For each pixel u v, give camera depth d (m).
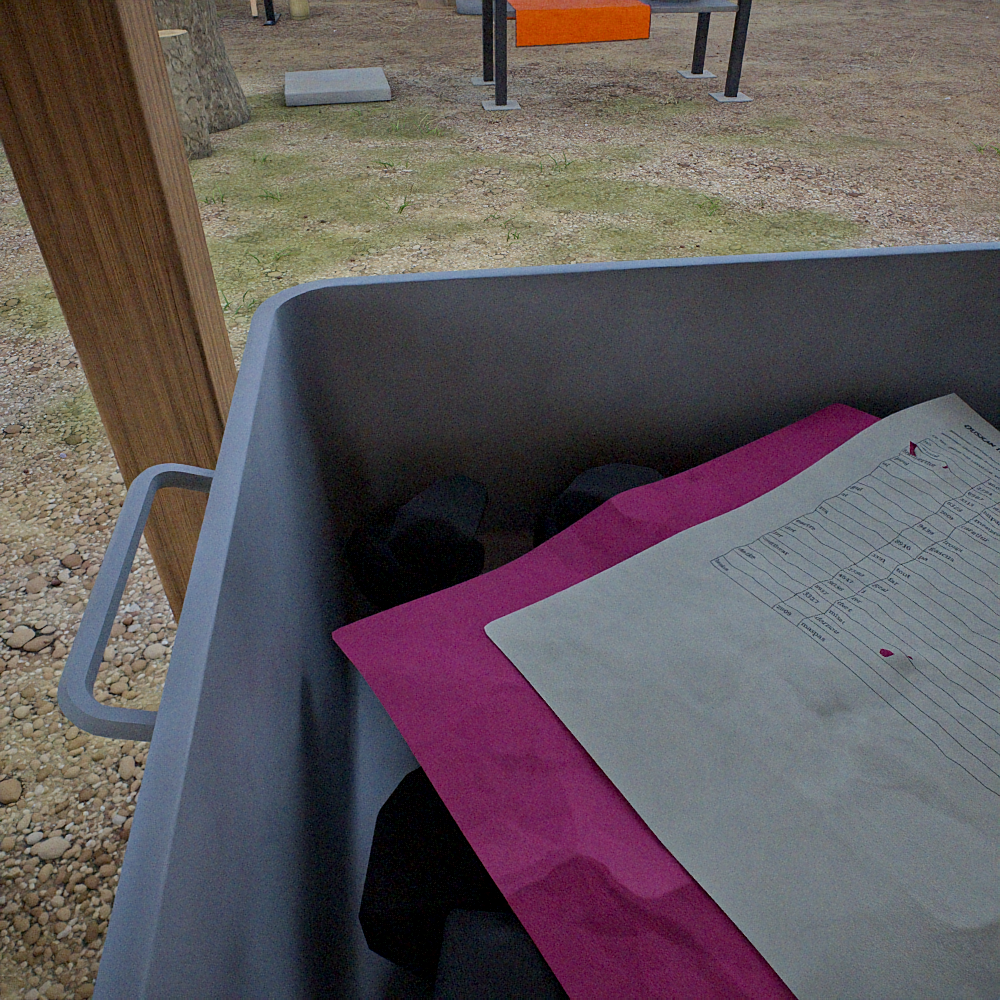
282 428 0.346
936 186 1.822
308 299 0.386
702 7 2.299
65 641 0.792
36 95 0.335
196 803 0.188
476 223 1.656
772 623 0.312
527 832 0.250
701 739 0.274
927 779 0.262
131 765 0.684
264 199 1.783
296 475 0.359
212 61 2.163
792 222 1.649
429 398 0.426
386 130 2.209
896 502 0.366
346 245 1.571
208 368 0.424
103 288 0.389
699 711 0.282
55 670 0.764
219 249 1.563
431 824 0.288
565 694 0.288
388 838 0.284
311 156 2.029
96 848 0.627
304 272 1.474
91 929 0.579
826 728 0.278
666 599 0.326
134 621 0.812
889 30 3.388
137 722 0.205
